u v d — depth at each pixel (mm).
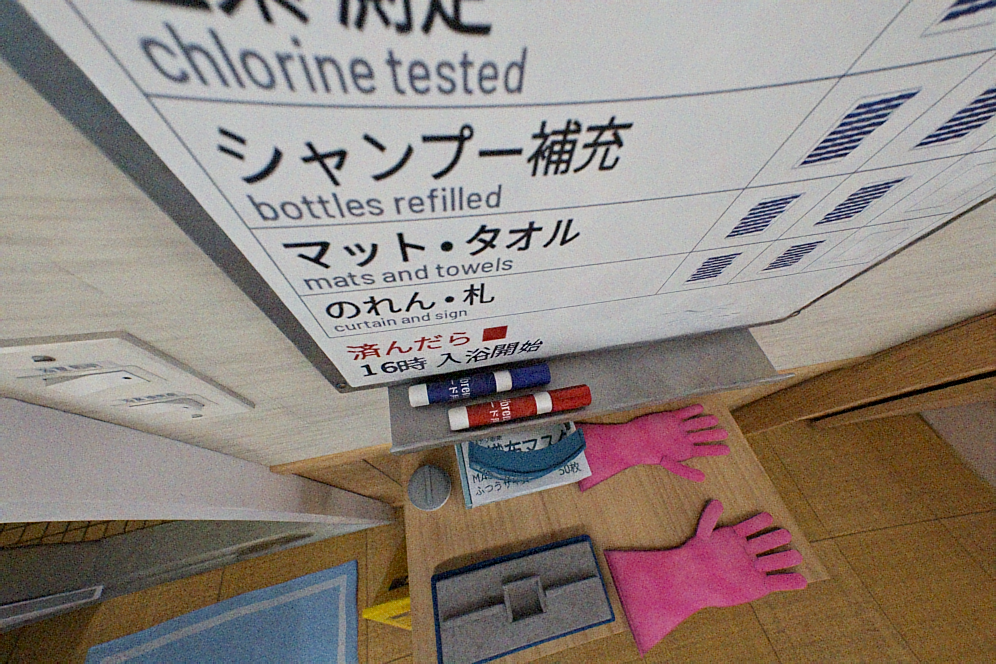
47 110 111
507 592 450
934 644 1273
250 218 131
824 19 119
